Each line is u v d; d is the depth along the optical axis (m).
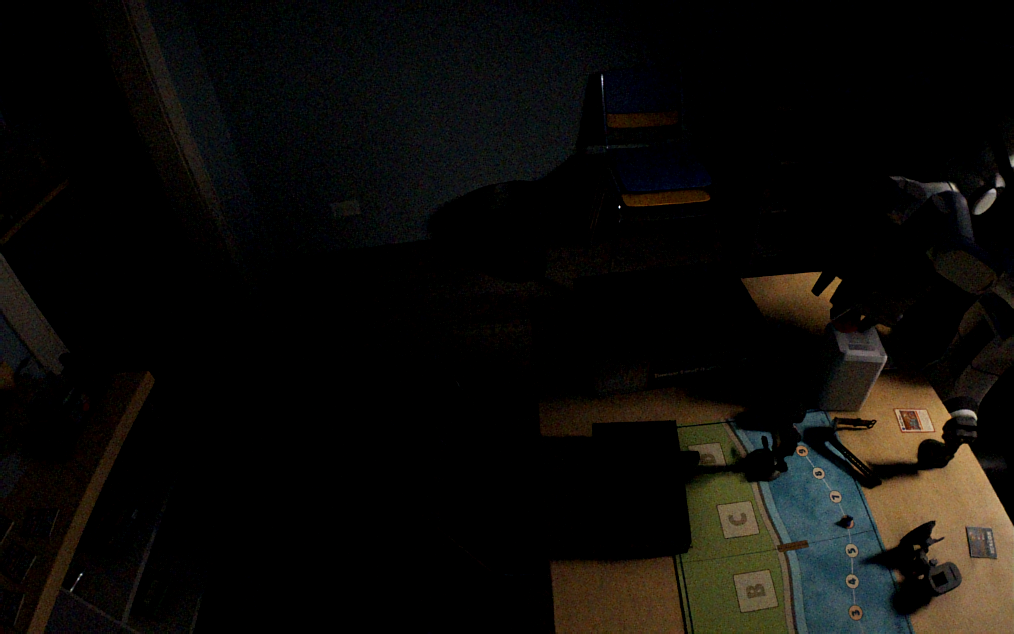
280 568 1.554
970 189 0.876
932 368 1.055
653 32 2.077
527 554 1.102
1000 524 0.680
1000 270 0.518
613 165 2.149
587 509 0.865
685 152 2.192
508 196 2.551
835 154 2.096
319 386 2.181
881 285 0.687
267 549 1.492
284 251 2.784
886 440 0.867
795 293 1.213
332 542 1.624
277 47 2.051
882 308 0.710
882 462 0.834
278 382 2.221
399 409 2.046
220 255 2.248
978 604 0.593
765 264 2.466
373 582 1.509
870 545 0.721
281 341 2.431
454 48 2.117
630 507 0.808
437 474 0.999
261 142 2.350
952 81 1.927
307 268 2.862
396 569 1.540
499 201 2.546
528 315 2.387
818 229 2.364
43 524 0.717
